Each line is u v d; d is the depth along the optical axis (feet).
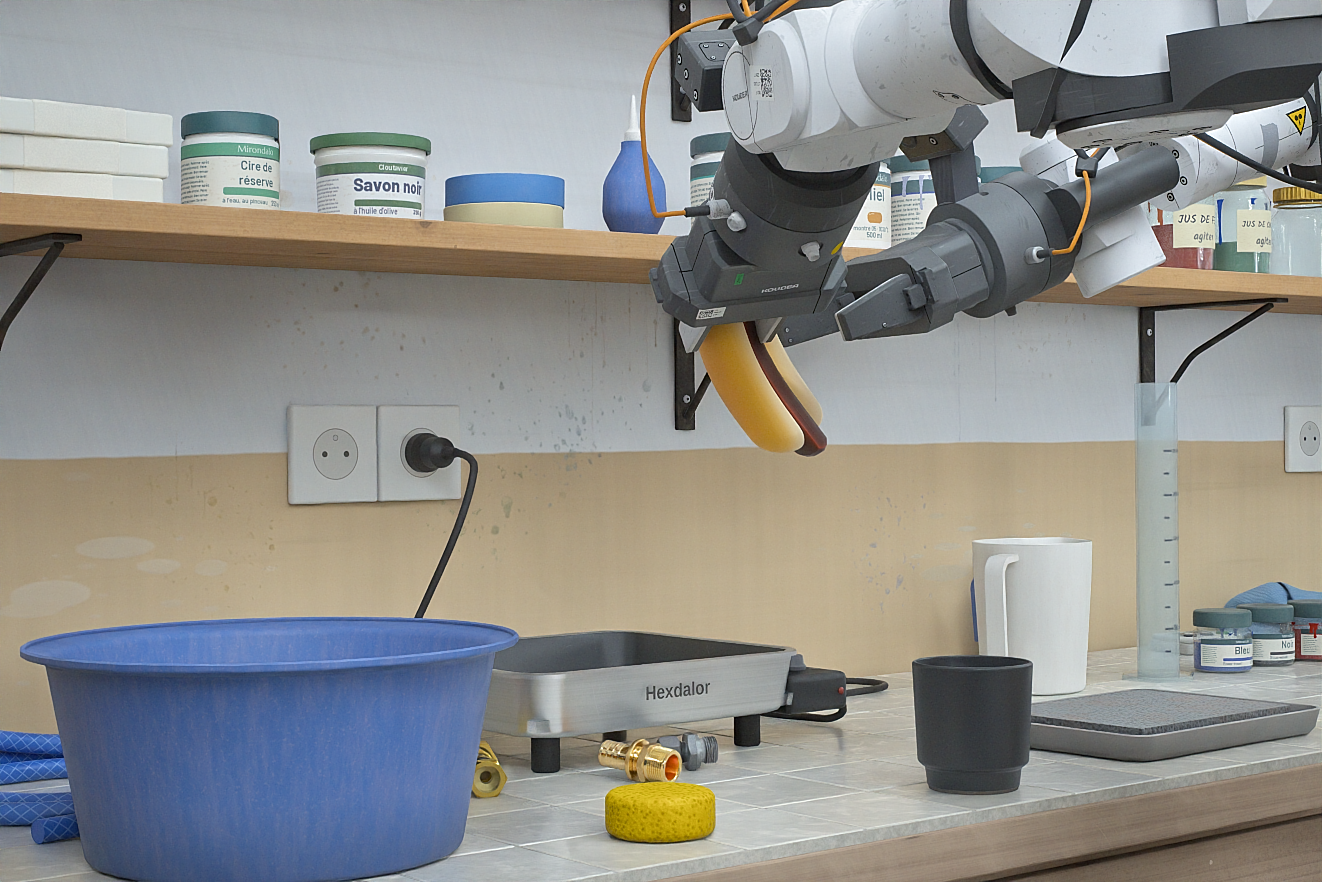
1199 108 2.945
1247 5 2.896
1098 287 4.991
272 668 3.758
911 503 7.346
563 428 6.425
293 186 5.857
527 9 6.348
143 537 5.578
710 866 4.145
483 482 6.244
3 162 4.778
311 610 5.887
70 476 5.454
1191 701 5.803
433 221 5.287
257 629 4.669
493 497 6.266
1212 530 8.387
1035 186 4.868
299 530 5.865
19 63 5.374
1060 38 3.009
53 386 5.427
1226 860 5.307
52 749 5.172
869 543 7.220
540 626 6.369
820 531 7.080
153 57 5.601
